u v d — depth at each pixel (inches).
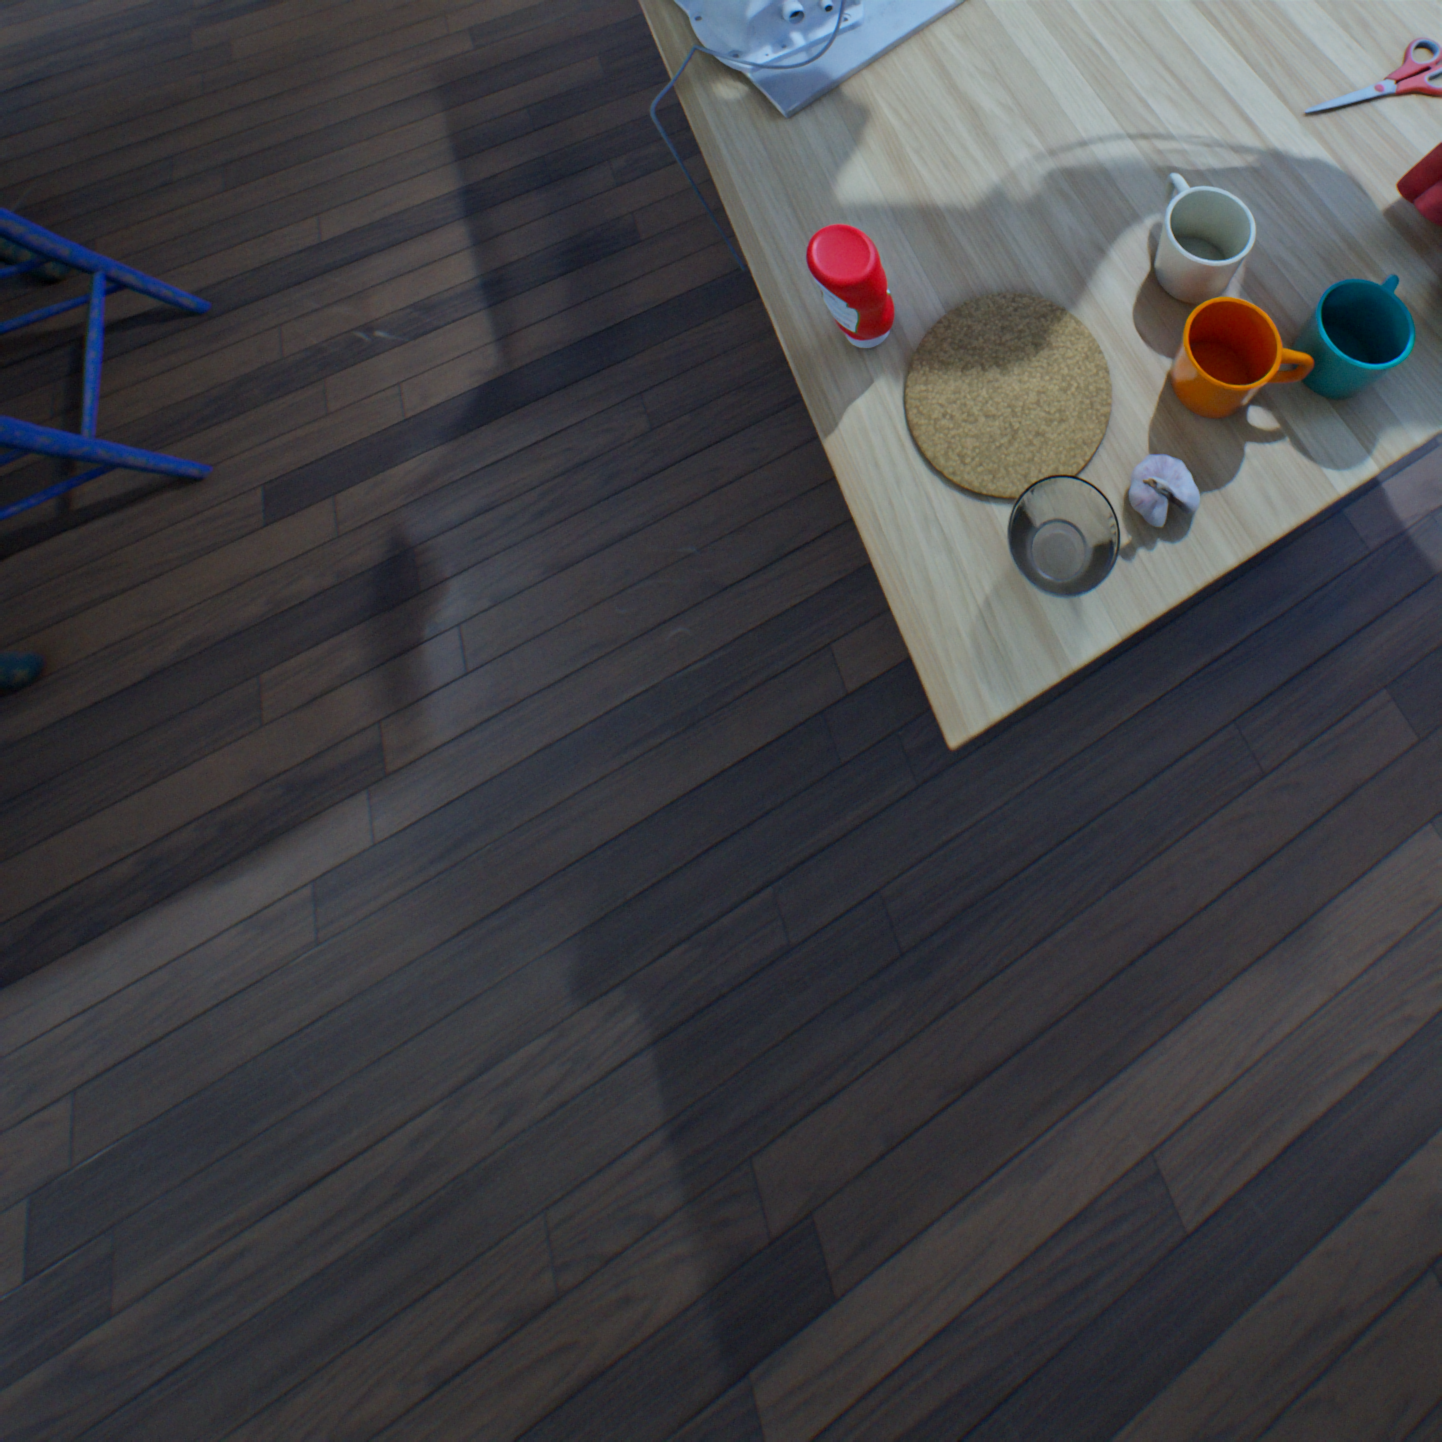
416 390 64.84
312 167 75.94
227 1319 40.31
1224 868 49.38
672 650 55.40
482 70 82.05
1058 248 33.40
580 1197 42.41
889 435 29.43
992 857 49.65
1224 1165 43.00
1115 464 28.89
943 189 34.89
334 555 58.52
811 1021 45.87
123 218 73.08
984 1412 38.84
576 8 86.49
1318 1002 46.28
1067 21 39.96
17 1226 41.89
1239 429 29.54
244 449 62.43
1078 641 26.02
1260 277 32.72
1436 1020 45.90
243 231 72.38
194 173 75.59
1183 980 46.76
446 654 55.28
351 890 48.84
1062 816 50.69
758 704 53.78
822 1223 41.95
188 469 59.96
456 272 70.28
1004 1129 43.69
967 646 25.94
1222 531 27.73
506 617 56.45
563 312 68.34
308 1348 39.84
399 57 82.94
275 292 69.29
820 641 55.68
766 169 35.42
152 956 47.30
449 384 65.10
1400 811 50.82
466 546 58.83
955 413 29.45
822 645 55.56
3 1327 40.17
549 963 47.14
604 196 74.29
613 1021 45.87
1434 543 58.94
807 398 30.15
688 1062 45.02
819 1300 40.62
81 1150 43.29
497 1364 39.58
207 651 55.37
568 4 86.80
